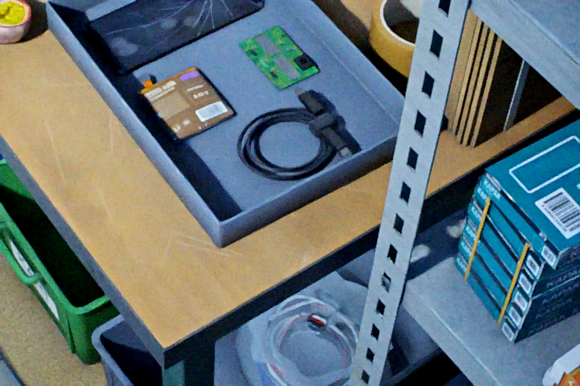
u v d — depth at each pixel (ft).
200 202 3.485
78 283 6.213
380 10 3.911
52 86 3.850
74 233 3.535
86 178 3.649
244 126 3.745
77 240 3.526
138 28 3.985
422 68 2.893
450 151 3.784
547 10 2.520
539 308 3.263
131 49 3.930
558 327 3.397
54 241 6.352
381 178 3.709
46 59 3.915
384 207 3.342
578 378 3.139
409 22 4.095
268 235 3.567
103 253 3.499
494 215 3.222
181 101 3.778
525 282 3.180
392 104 3.809
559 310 3.346
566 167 3.164
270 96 3.859
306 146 3.751
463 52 3.597
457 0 2.662
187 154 3.709
